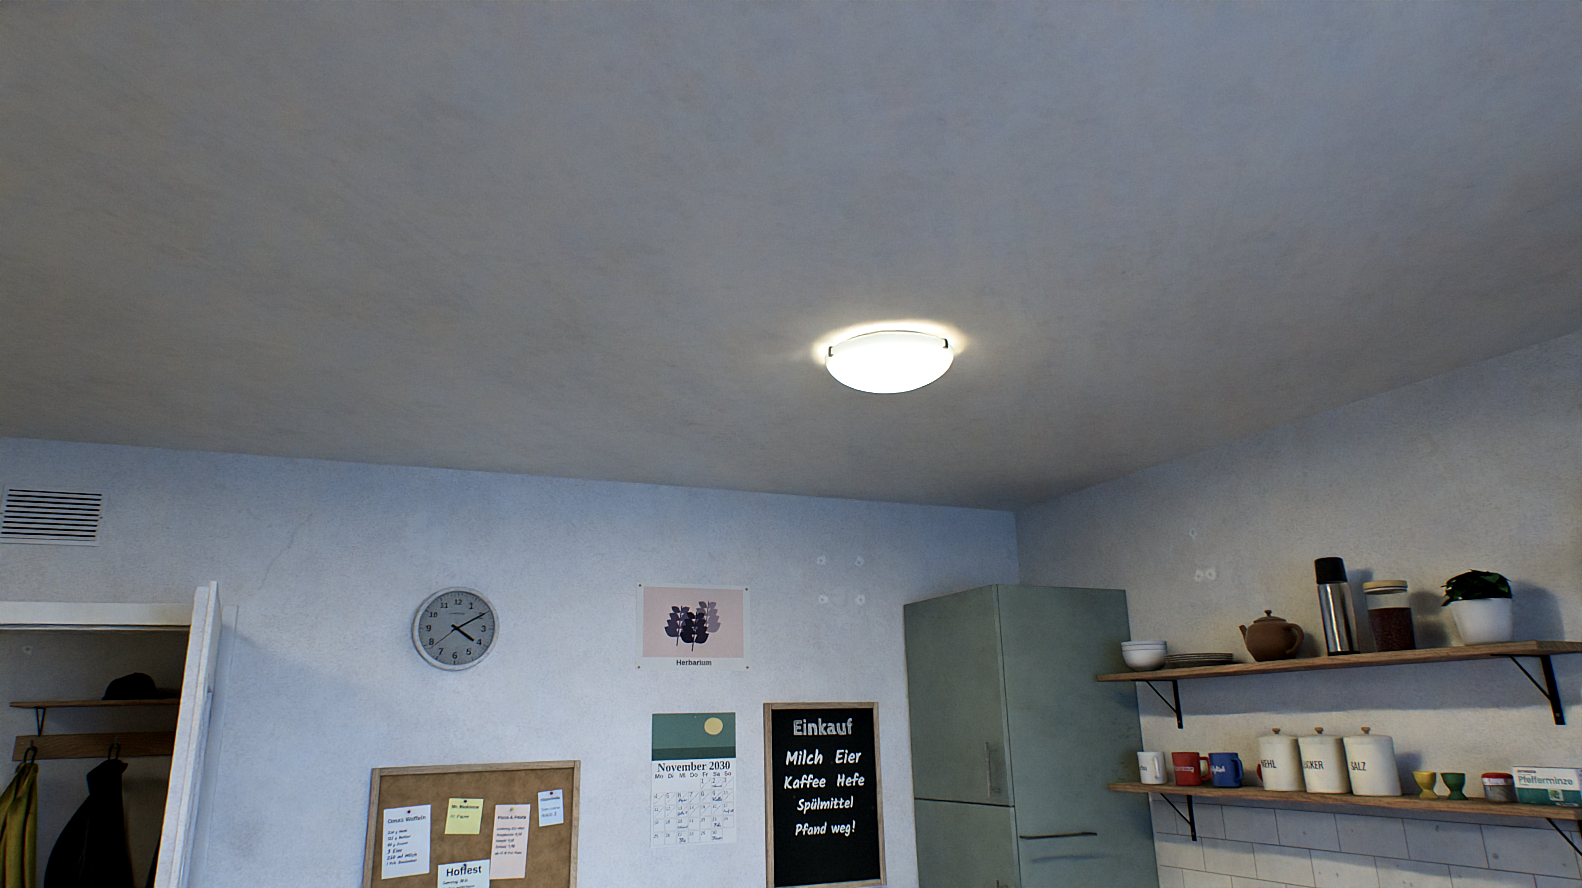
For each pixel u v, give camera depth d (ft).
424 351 8.093
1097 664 12.000
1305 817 10.022
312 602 10.698
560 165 5.527
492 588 11.438
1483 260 6.973
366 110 5.027
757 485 12.663
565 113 5.074
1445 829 8.849
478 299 7.167
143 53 4.609
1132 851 11.564
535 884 10.843
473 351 8.114
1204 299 7.465
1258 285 7.255
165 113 5.035
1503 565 8.619
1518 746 8.413
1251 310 7.686
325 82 4.814
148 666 15.958
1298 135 5.435
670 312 7.454
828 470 12.023
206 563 10.411
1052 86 4.957
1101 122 5.261
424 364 8.369
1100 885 11.295
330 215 6.004
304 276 6.770
